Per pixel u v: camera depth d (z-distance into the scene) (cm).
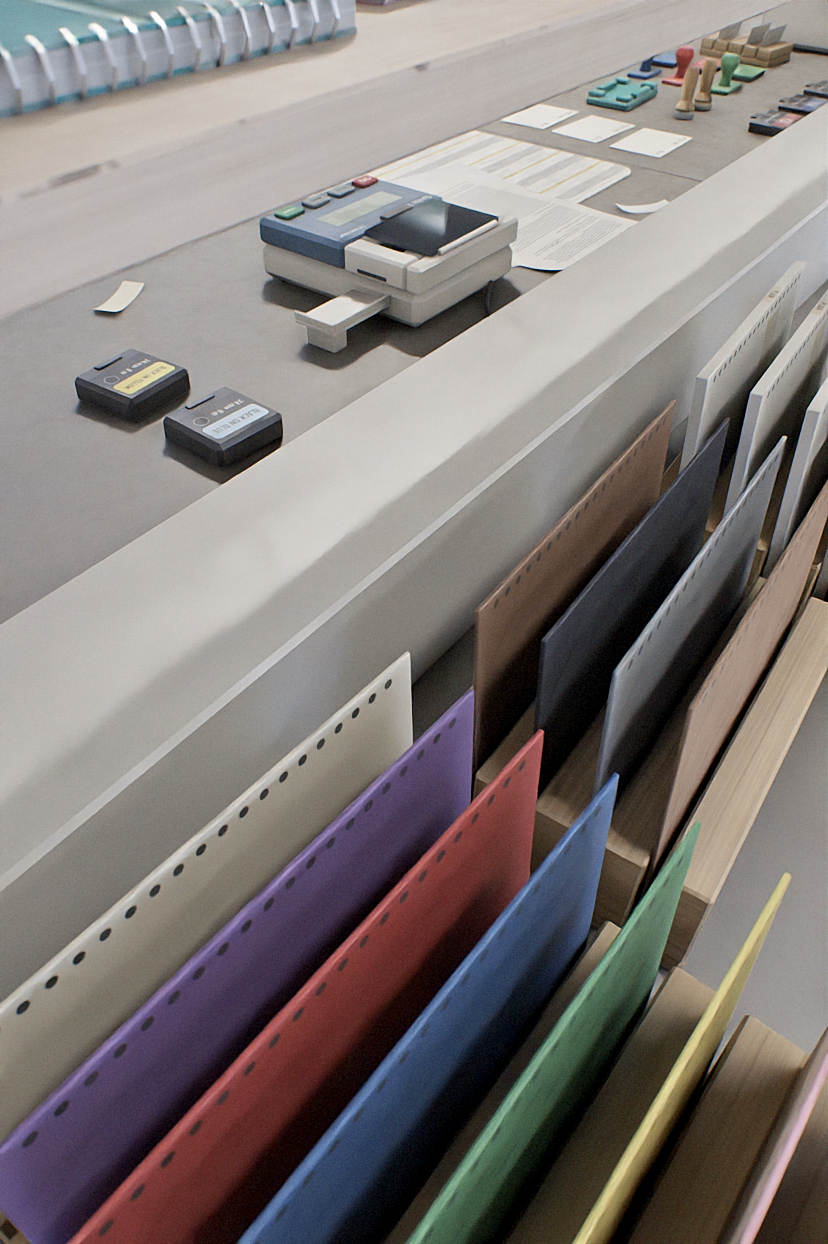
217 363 86.6
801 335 58.1
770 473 48.5
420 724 54.9
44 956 37.9
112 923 28.2
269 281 100.1
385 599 49.0
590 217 115.7
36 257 17.7
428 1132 31.1
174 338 90.0
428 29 27.6
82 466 73.7
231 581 46.4
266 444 76.7
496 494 54.9
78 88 21.2
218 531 49.4
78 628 43.7
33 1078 28.2
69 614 44.4
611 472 46.3
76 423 78.4
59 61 20.6
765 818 50.6
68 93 21.1
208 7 23.0
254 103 21.4
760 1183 25.6
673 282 74.3
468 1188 24.3
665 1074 34.1
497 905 37.7
